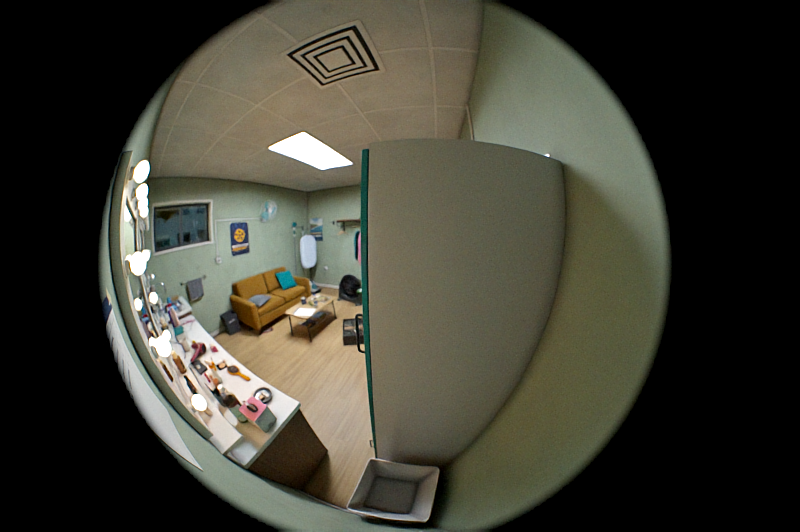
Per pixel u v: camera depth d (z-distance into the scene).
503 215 0.273
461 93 0.729
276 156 1.708
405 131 1.415
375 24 0.227
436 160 0.285
